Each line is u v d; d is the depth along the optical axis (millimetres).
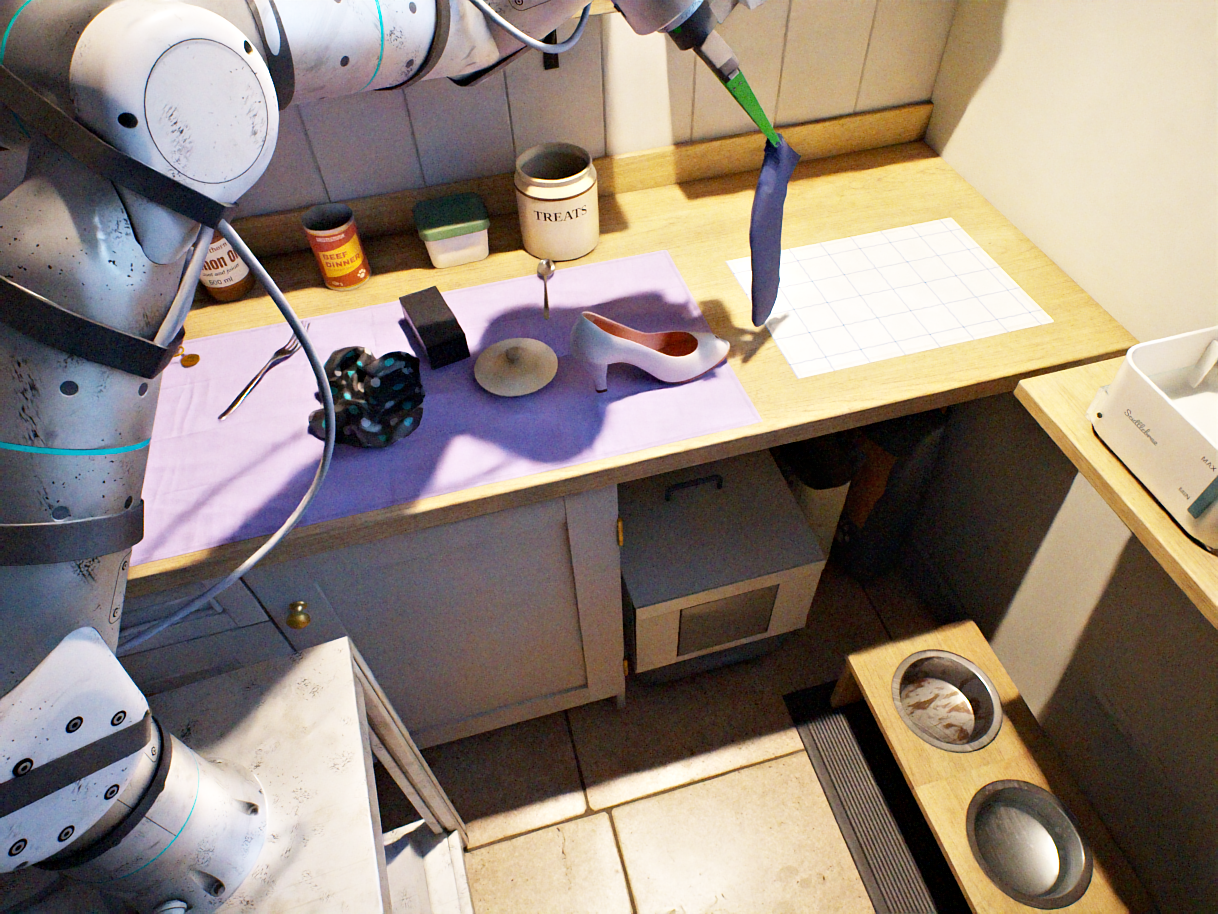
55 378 400
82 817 485
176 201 403
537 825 1549
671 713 1688
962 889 1252
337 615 1129
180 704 876
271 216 1247
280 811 799
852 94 1380
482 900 1467
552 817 1558
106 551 444
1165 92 985
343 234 1162
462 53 655
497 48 707
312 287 1237
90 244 393
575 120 1278
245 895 750
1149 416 778
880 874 1471
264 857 771
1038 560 1425
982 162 1336
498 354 1097
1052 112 1166
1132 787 1318
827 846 1510
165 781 640
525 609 1258
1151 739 1252
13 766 429
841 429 1057
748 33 1248
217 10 478
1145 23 990
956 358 1090
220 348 1147
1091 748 1398
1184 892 1256
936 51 1362
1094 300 1162
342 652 911
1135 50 1012
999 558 1538
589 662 1445
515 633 1307
